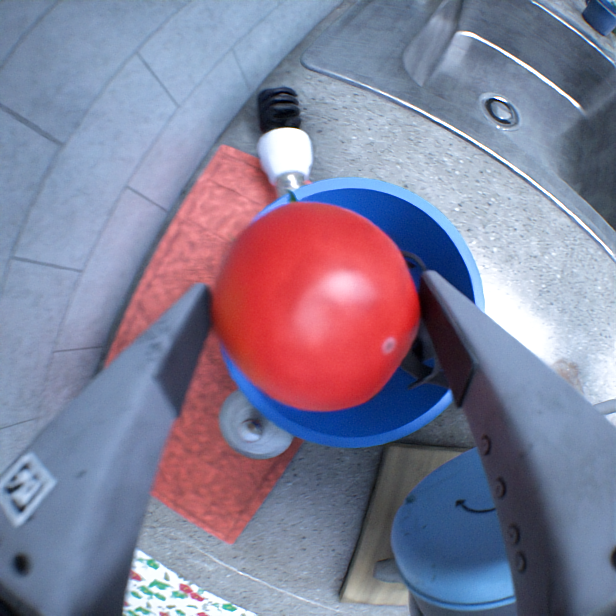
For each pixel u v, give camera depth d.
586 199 0.386
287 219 0.078
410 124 0.270
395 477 0.247
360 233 0.076
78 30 0.087
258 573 0.265
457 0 0.313
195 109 0.227
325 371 0.075
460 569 0.067
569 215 0.252
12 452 0.180
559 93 0.417
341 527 0.262
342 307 0.072
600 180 0.351
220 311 0.083
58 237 0.169
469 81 0.434
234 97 0.262
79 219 0.181
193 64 0.187
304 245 0.073
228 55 0.212
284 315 0.072
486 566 0.062
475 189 0.263
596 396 0.244
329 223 0.076
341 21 0.277
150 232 0.272
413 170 0.269
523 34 0.354
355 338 0.074
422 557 0.081
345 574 0.258
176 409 0.068
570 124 0.415
